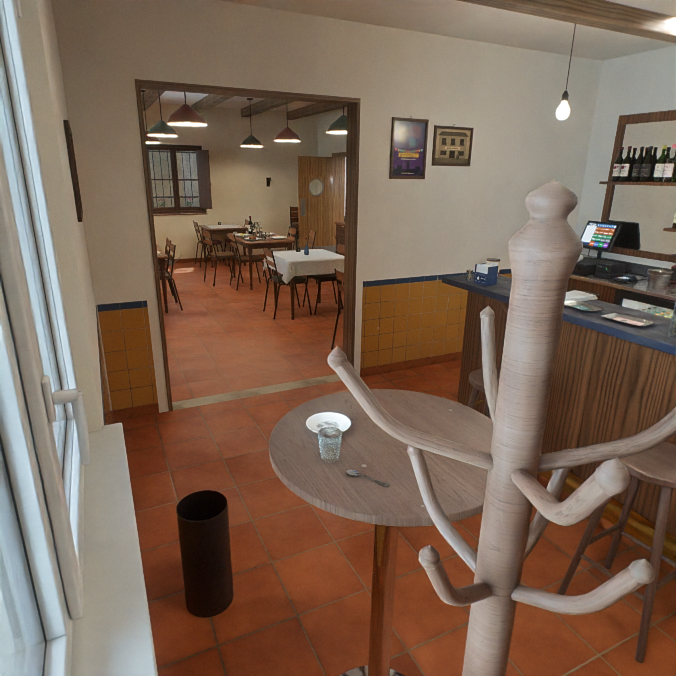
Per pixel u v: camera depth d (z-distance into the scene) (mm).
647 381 2381
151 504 2749
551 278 394
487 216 4618
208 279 8559
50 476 762
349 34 3597
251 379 4433
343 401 1542
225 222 10225
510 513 466
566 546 2478
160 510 2701
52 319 1317
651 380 2363
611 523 2647
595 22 3125
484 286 3085
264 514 2680
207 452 3267
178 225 9847
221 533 1974
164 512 2686
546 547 2469
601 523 2646
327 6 3268
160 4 3052
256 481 2967
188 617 2054
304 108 9279
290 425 1391
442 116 4115
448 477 1161
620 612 2105
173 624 2021
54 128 1283
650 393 2375
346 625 2027
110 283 3385
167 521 2617
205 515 2126
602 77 4704
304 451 1262
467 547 539
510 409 439
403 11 3347
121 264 3380
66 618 823
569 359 2772
